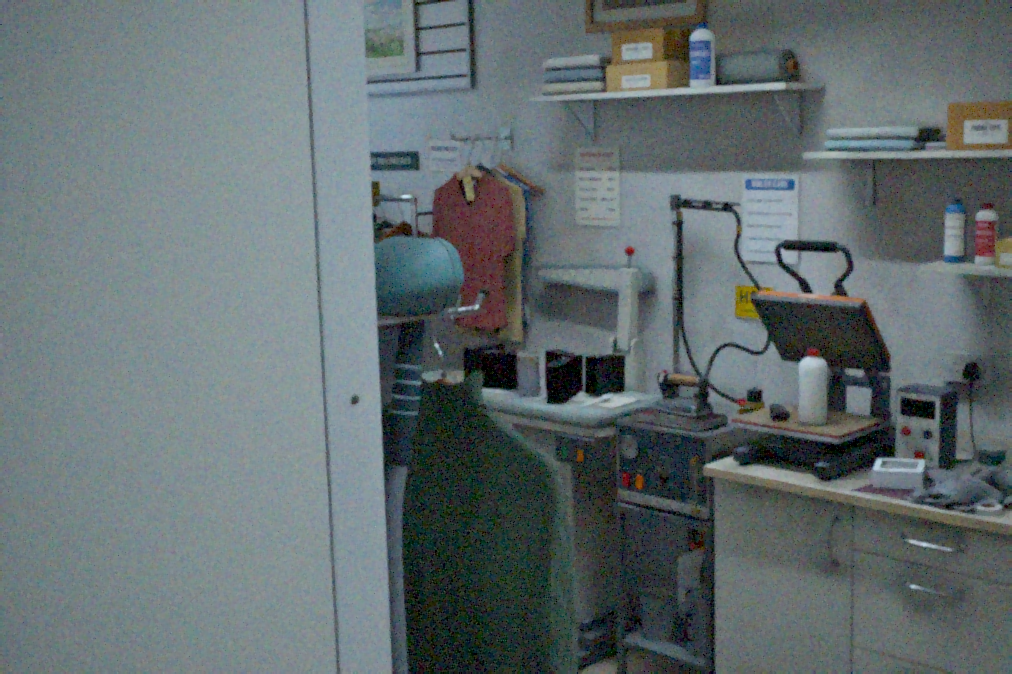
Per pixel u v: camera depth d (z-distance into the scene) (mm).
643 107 4579
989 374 3794
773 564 3740
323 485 1485
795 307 3748
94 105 1244
